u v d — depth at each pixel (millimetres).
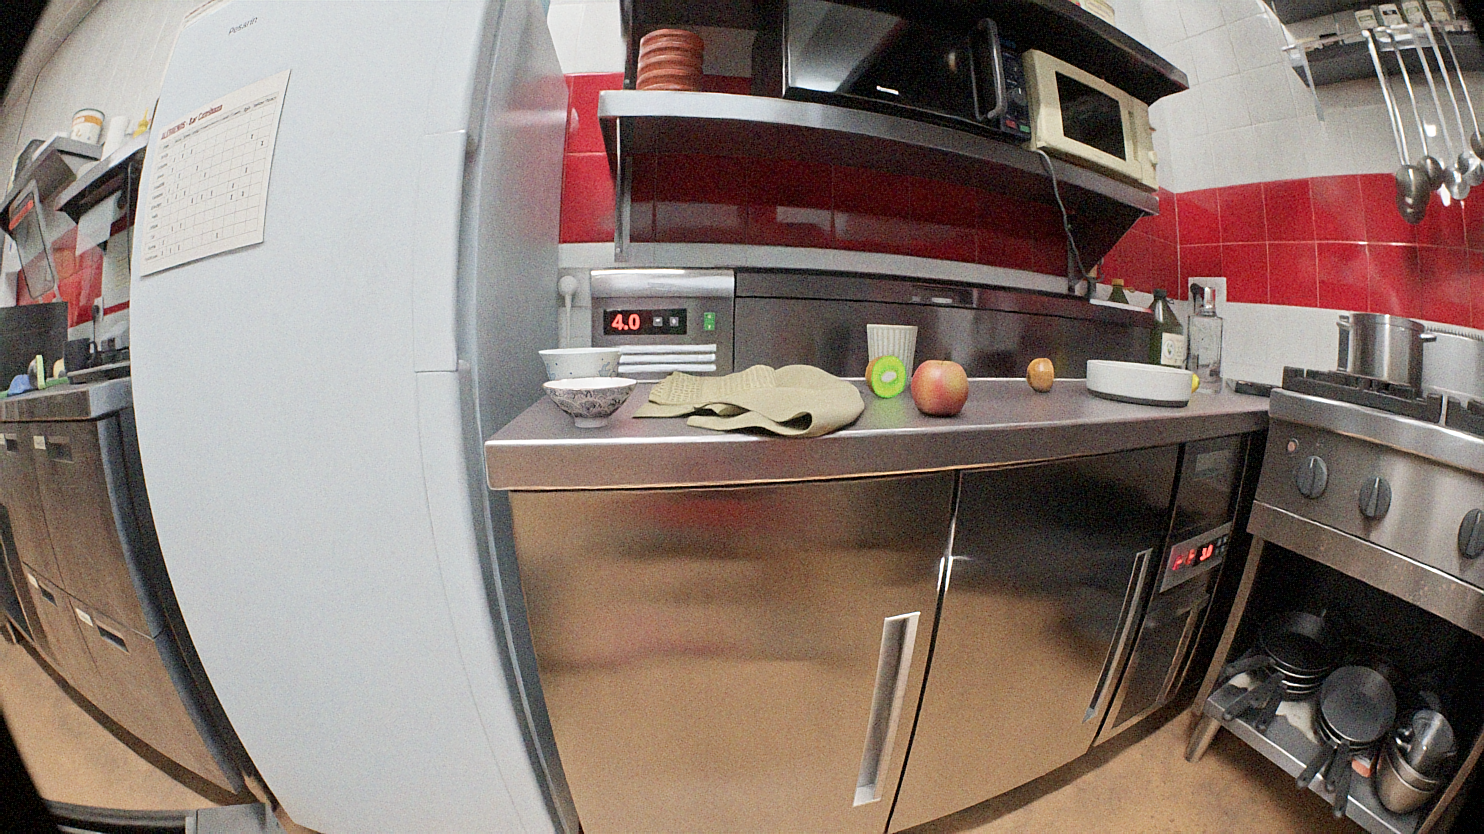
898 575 517
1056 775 796
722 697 500
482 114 459
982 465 495
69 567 238
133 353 315
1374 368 493
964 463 489
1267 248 998
